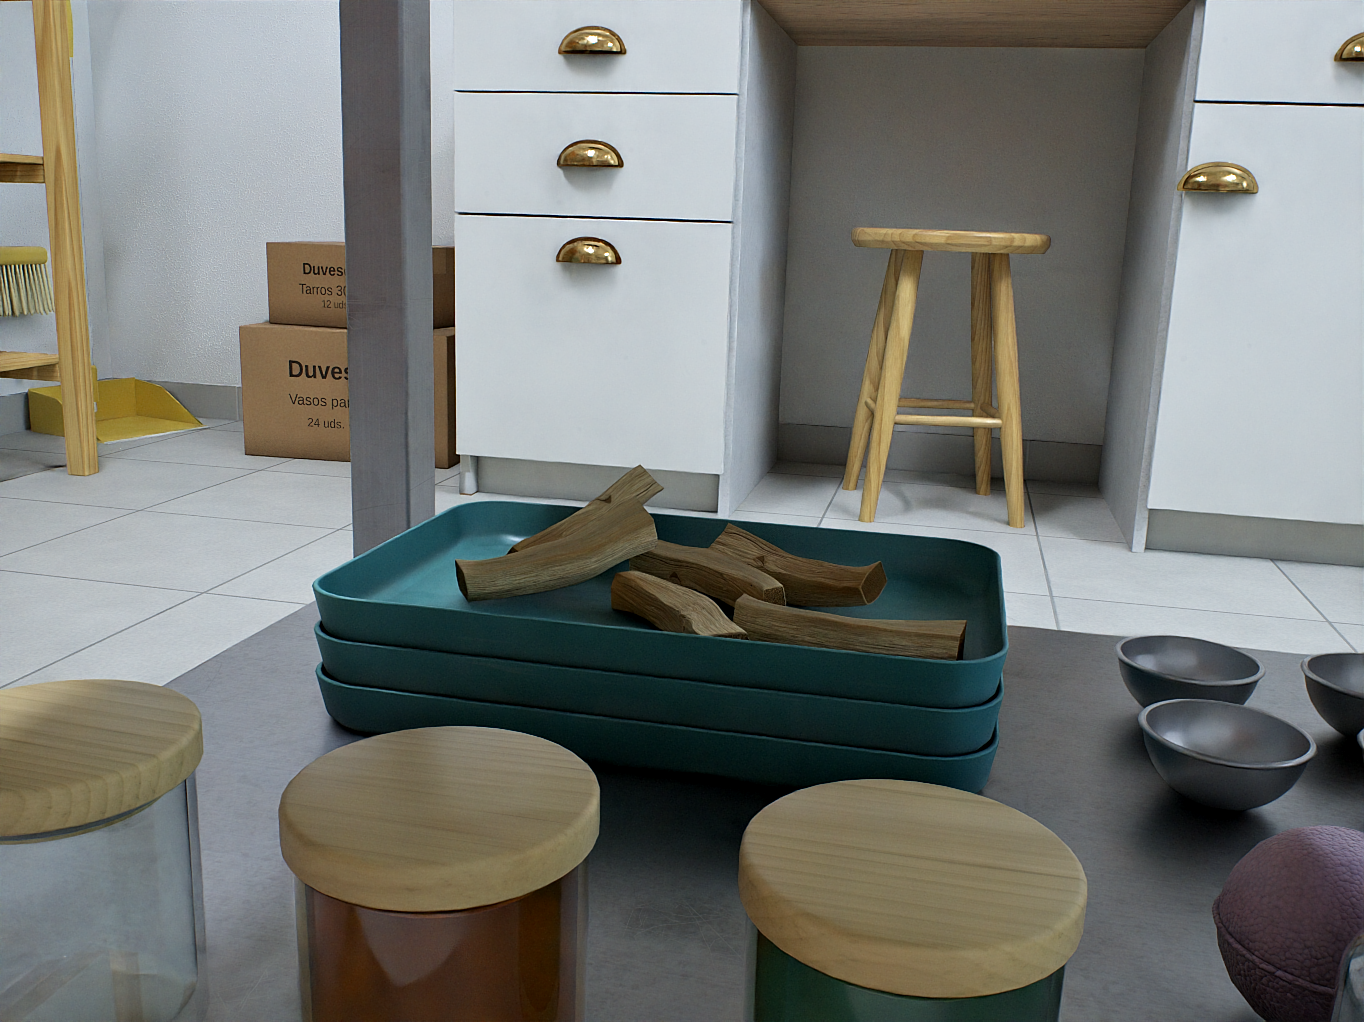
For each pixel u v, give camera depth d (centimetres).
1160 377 172.2
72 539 165.2
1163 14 176.5
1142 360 183.1
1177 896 42.4
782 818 28.0
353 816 27.3
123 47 252.0
